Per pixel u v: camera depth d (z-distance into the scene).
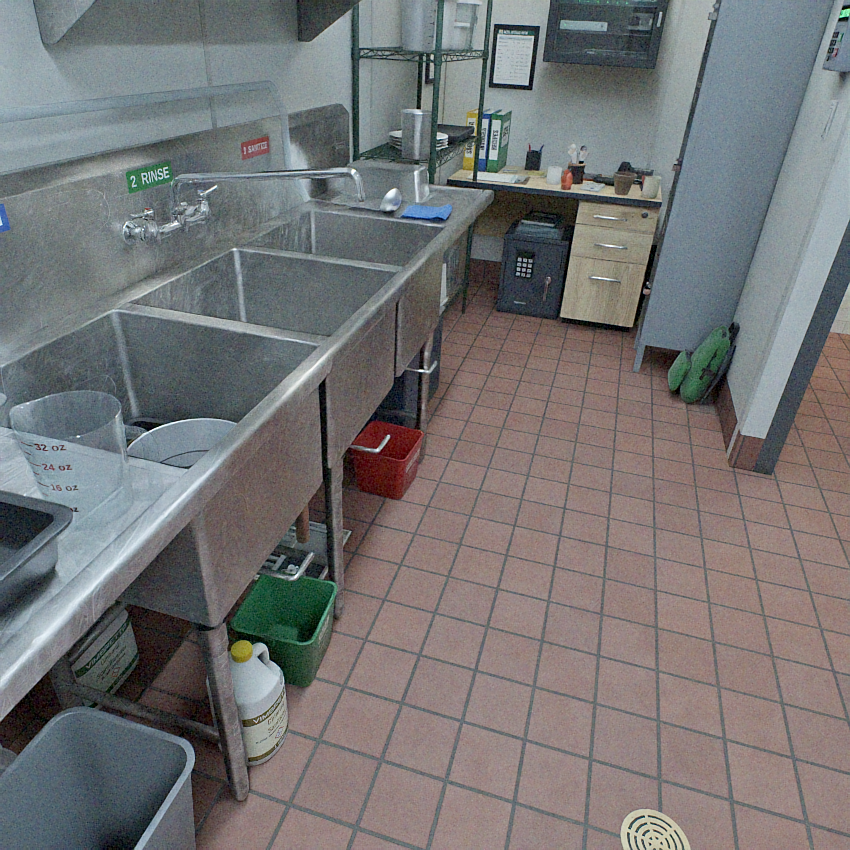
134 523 0.752
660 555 2.094
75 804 1.178
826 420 2.909
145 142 1.497
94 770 1.189
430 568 1.995
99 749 1.160
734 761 1.504
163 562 1.007
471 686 1.643
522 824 1.362
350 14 2.415
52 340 1.207
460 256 3.994
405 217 2.103
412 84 3.233
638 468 2.513
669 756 1.507
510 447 2.598
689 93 3.452
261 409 0.985
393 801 1.390
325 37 2.260
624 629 1.825
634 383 3.133
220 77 1.733
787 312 2.213
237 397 1.364
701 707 1.622
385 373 1.698
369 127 2.799
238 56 1.793
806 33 2.409
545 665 1.708
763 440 2.459
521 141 3.803
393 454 2.401
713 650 1.776
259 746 1.407
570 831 1.354
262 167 1.916
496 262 4.200
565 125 3.696
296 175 1.354
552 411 2.863
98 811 1.232
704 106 2.612
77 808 1.184
